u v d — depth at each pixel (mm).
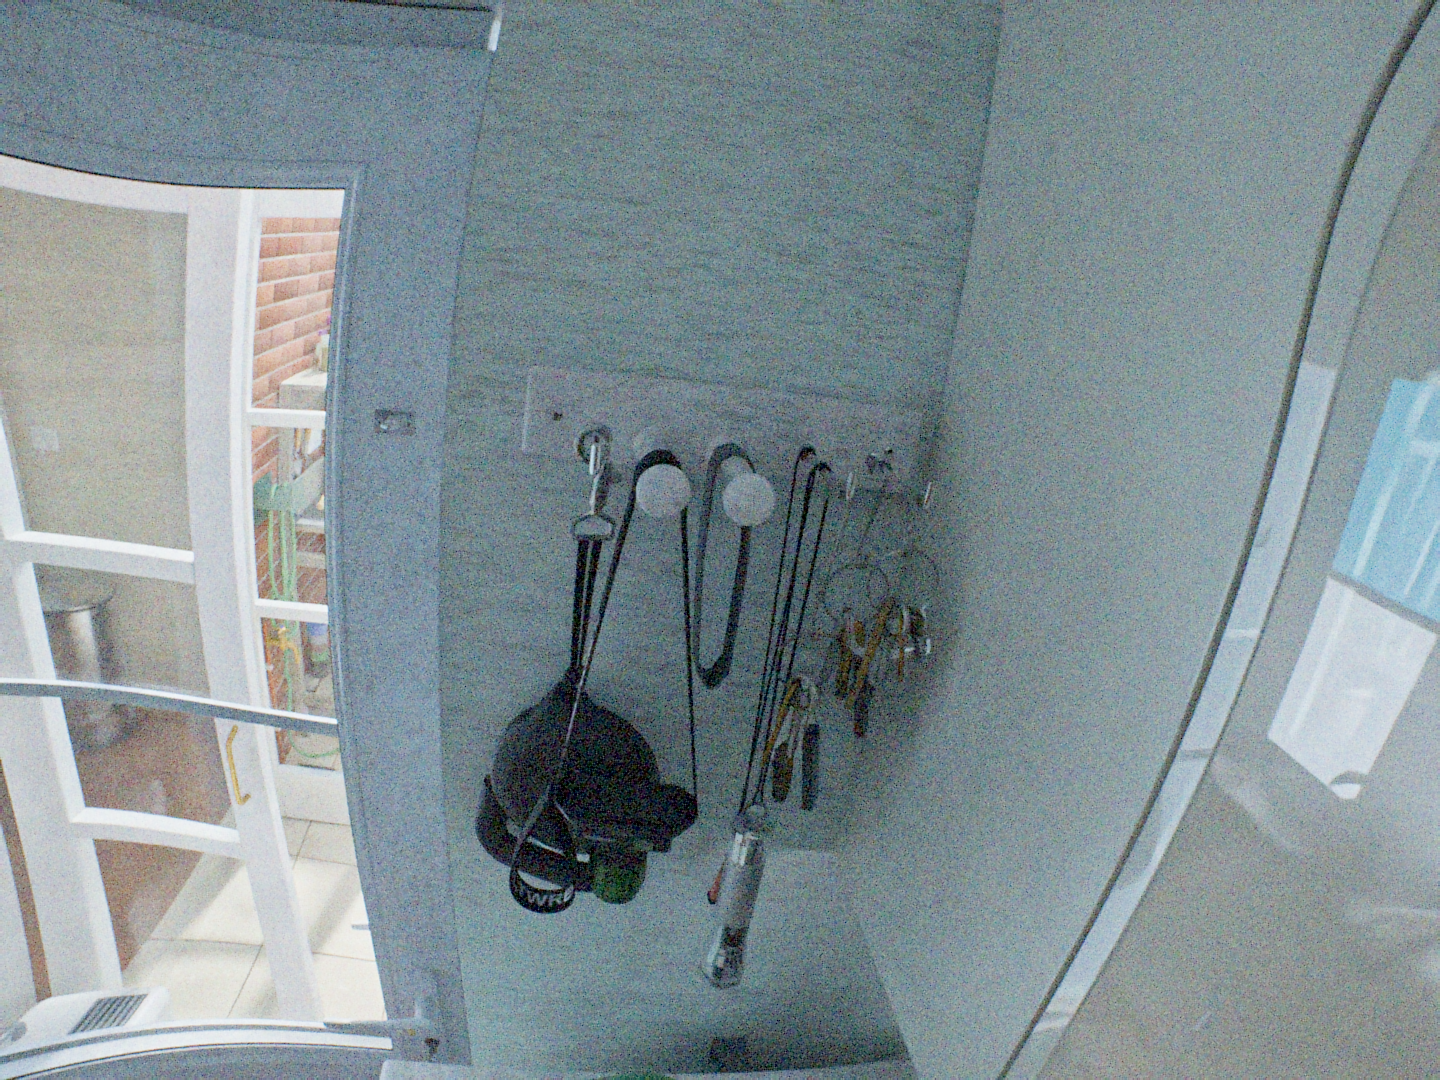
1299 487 215
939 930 415
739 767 564
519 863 526
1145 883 262
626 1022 650
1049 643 354
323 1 524
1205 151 254
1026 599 379
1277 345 223
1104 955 275
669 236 440
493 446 465
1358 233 193
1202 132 255
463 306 435
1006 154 416
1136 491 300
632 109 411
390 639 706
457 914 580
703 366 468
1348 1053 336
